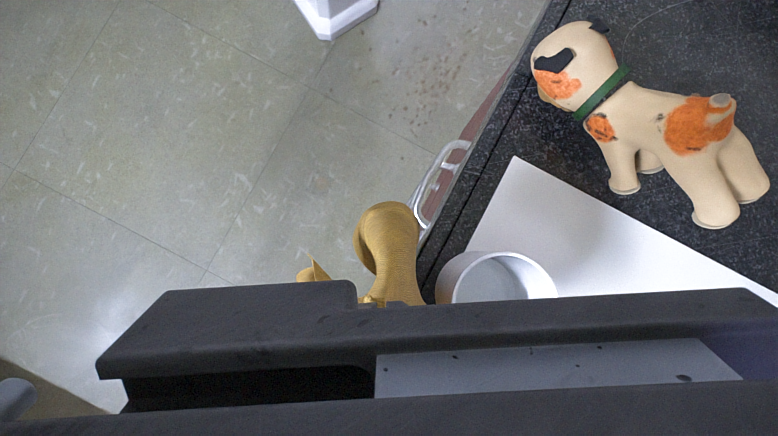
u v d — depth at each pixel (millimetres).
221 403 58
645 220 402
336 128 1247
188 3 1257
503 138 402
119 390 1169
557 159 403
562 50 332
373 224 223
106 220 1201
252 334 55
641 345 52
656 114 306
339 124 1249
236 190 1222
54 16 1238
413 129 1257
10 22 1232
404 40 1276
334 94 1255
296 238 1219
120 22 1245
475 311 57
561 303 57
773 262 404
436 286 366
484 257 291
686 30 417
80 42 1236
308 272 297
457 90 1271
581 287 391
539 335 52
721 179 295
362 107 1255
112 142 1218
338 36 1263
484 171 399
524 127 404
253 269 1208
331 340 53
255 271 1208
